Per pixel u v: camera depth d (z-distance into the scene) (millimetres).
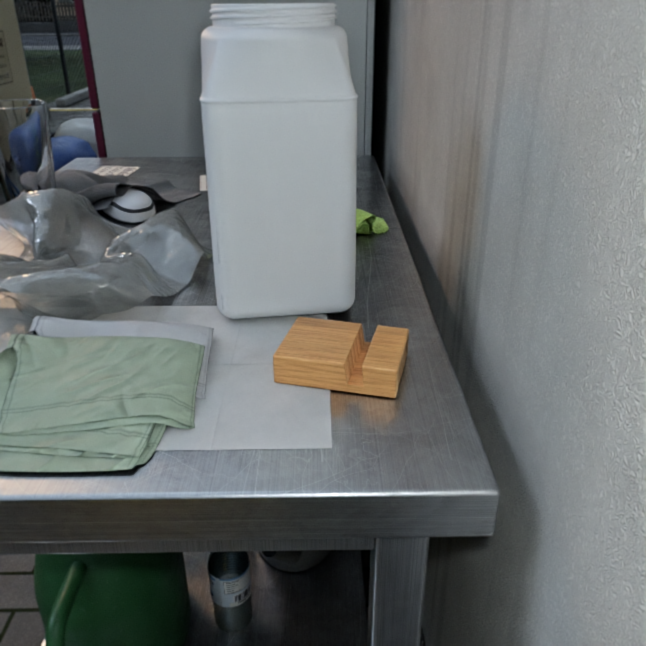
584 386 354
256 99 532
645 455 288
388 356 511
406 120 1043
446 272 731
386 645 523
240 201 567
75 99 8285
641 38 288
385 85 1354
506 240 497
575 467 367
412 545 475
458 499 410
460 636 676
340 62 539
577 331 362
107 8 1241
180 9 1243
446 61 719
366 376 500
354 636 1030
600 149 331
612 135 317
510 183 485
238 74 525
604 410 329
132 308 654
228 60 524
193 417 477
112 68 1289
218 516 414
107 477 422
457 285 673
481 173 570
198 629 1043
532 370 439
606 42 323
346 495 408
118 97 1313
